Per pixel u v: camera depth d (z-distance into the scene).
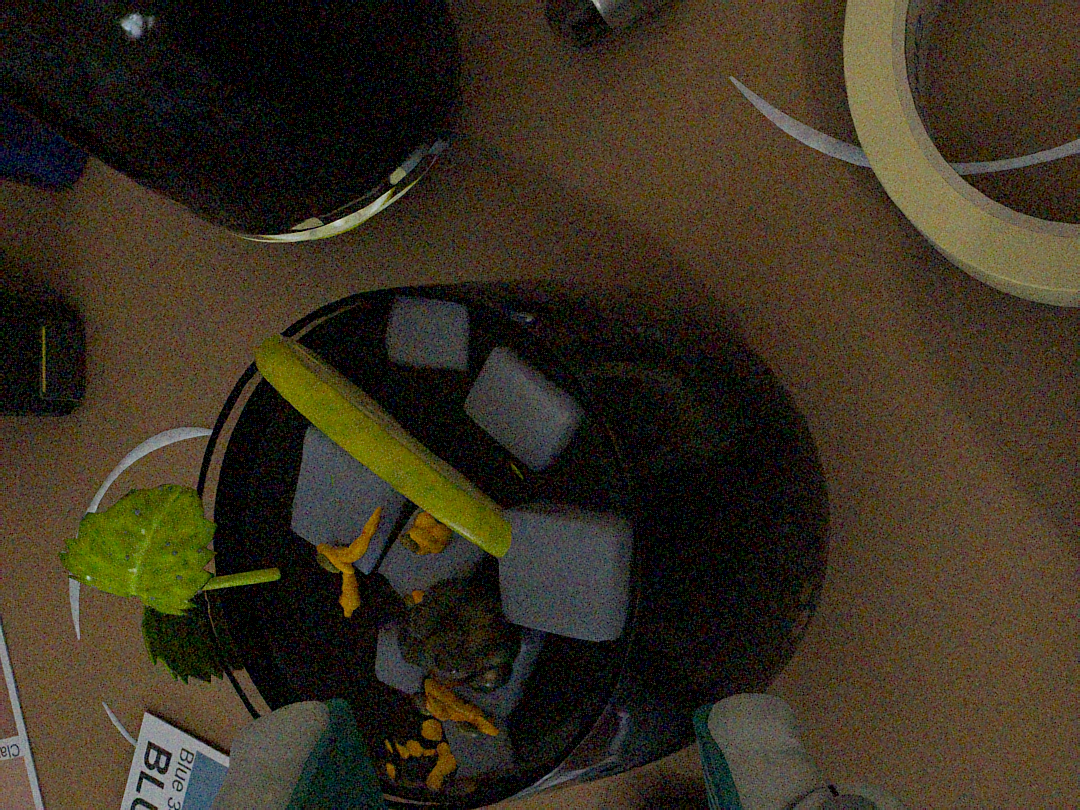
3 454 0.317
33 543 0.316
